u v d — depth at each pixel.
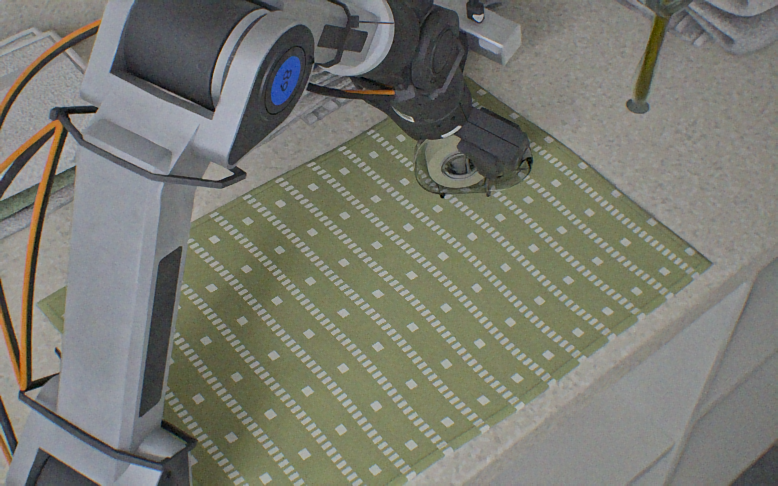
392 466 0.890
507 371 0.952
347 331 0.976
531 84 1.191
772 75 1.208
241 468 0.888
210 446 0.899
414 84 0.842
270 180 1.088
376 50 0.760
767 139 1.144
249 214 1.059
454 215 1.066
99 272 0.633
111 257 0.624
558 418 0.947
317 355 0.959
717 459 1.817
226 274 1.014
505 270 1.024
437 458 0.895
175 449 0.693
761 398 1.895
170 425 0.716
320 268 1.020
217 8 0.607
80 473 0.713
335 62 0.719
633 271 1.026
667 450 1.433
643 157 1.124
